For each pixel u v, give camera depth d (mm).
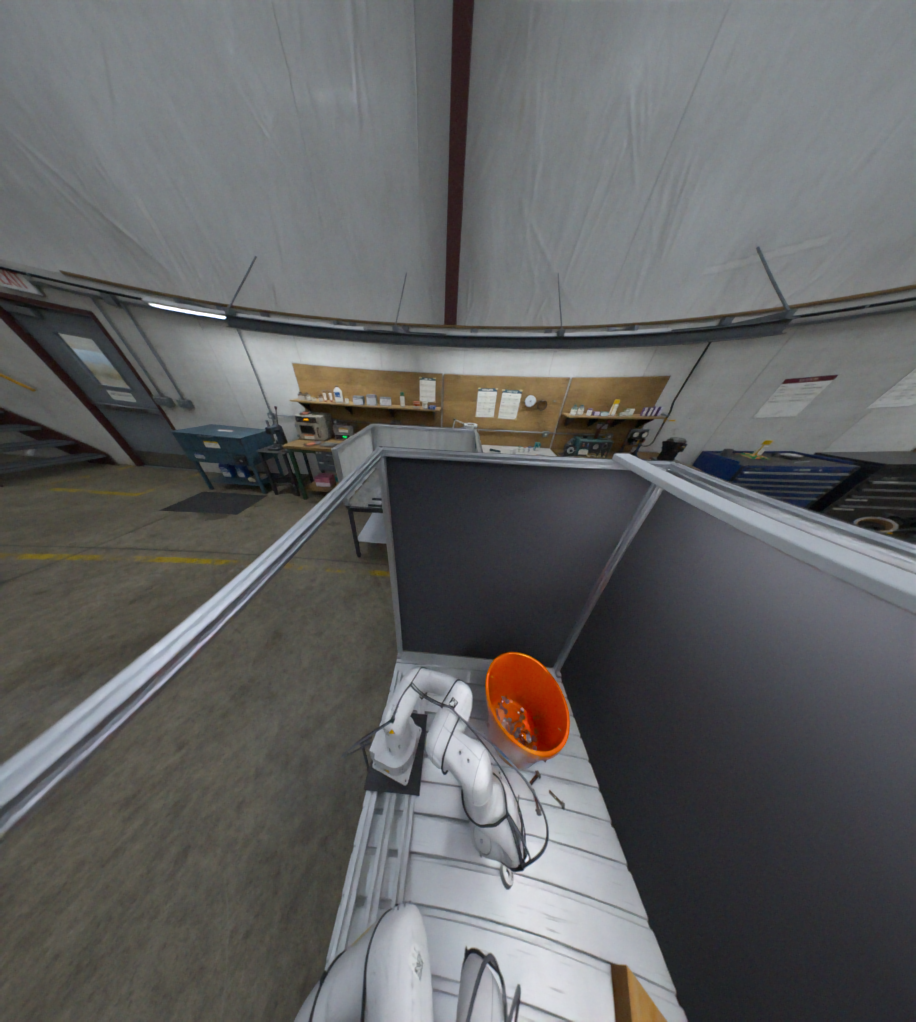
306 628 2130
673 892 660
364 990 429
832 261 3098
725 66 2621
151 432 4521
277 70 2784
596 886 753
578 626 958
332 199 3041
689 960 649
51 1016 1144
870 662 382
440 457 641
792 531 342
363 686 1776
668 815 647
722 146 2766
